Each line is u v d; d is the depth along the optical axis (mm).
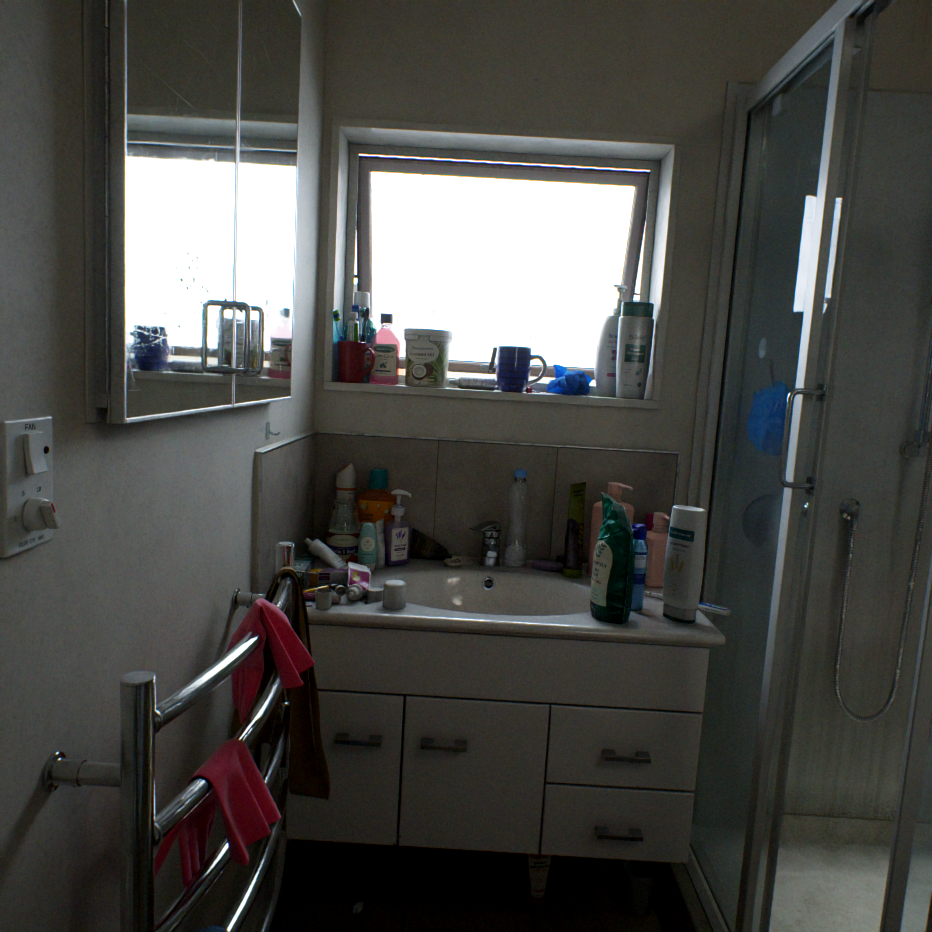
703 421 1879
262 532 1445
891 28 1768
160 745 1030
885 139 1794
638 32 1777
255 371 1171
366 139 1894
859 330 1850
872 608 1937
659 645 1465
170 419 999
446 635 1468
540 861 1836
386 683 1481
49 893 764
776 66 1590
